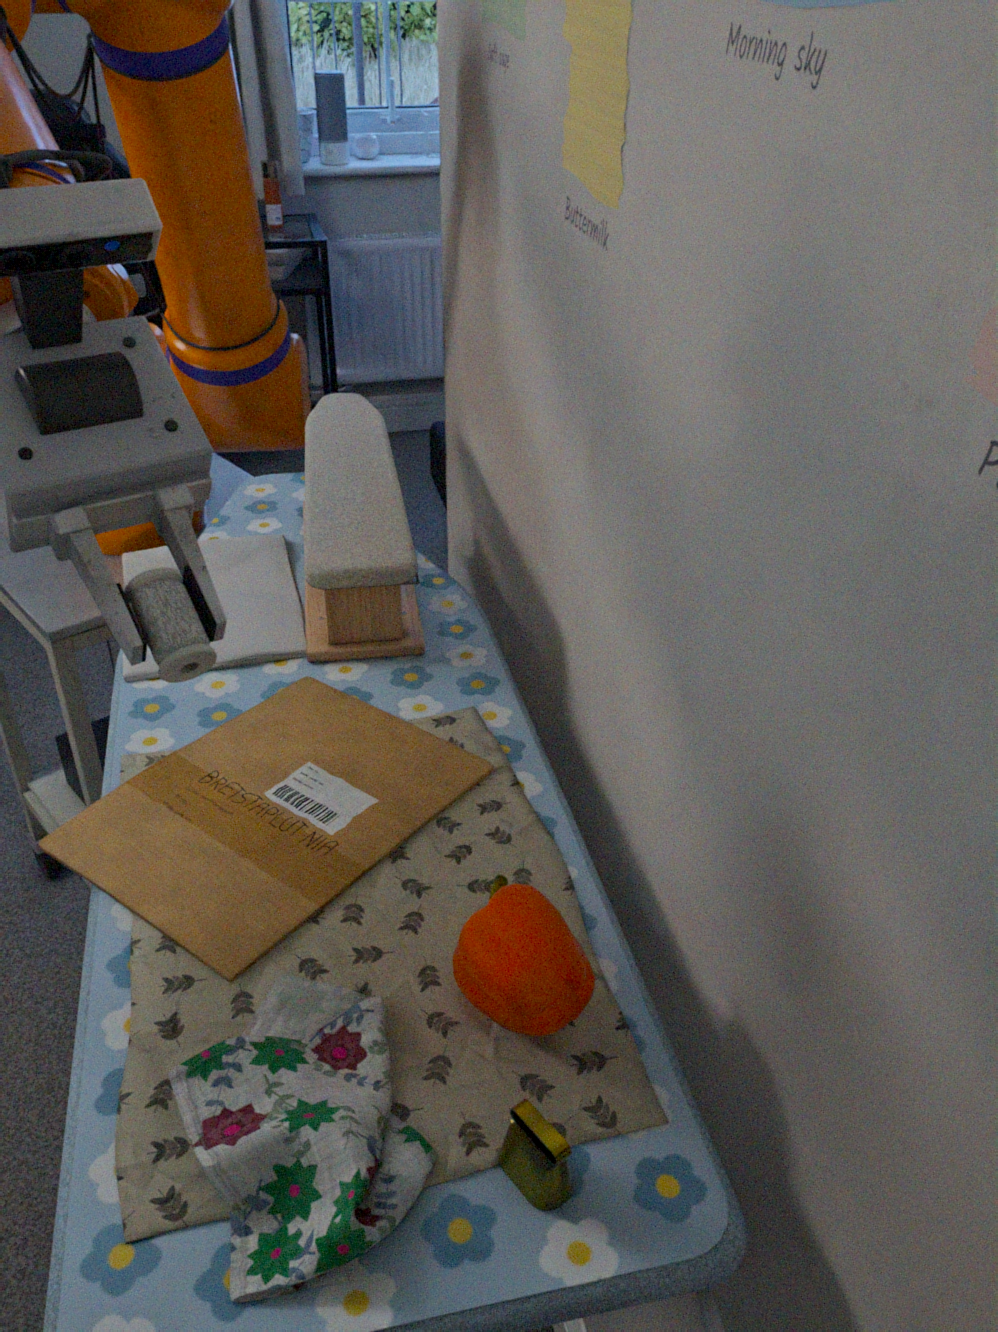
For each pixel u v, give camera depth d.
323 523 1.035
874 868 0.496
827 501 0.499
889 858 0.483
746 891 0.645
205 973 0.719
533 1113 0.583
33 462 0.469
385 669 1.021
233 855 0.805
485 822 0.842
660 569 0.723
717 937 0.700
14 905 1.976
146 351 0.517
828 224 0.471
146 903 0.765
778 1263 0.664
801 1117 0.606
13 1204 1.510
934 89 0.391
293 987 0.708
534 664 1.117
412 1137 0.613
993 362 0.377
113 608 0.462
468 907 0.769
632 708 0.817
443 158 1.270
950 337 0.399
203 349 1.377
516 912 0.664
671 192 0.633
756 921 0.635
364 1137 0.593
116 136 3.225
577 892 0.783
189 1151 0.613
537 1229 0.578
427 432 3.871
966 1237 0.458
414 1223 0.581
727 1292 0.761
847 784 0.512
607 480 0.812
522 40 0.893
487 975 0.648
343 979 0.716
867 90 0.431
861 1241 0.552
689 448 0.651
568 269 0.845
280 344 1.422
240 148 1.188
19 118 0.540
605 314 0.772
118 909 0.768
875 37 0.422
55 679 1.441
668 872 0.780
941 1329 0.486
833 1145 0.571
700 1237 0.575
